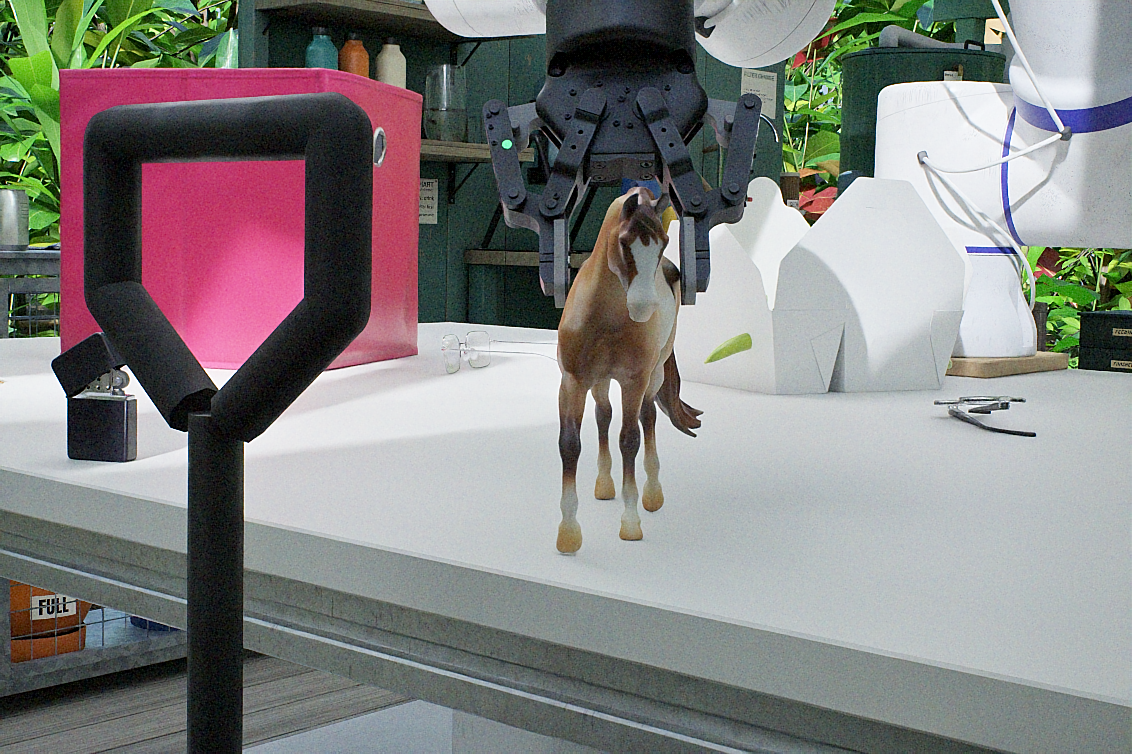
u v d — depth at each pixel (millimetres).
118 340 591
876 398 1375
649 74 784
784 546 700
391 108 1614
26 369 1456
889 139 1692
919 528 752
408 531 714
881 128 1709
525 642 642
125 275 602
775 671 553
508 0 1000
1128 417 1269
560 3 787
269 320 1485
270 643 747
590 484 862
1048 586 630
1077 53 1480
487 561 653
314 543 708
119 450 898
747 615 570
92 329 1538
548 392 1359
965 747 518
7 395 1234
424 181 4123
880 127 1712
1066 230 1609
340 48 3885
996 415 1261
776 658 552
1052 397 1423
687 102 777
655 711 613
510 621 633
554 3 792
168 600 798
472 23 1035
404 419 1139
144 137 575
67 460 903
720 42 975
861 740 544
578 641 611
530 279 4461
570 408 677
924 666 516
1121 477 935
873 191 1391
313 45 3571
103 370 897
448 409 1210
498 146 771
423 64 4095
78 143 1523
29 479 857
